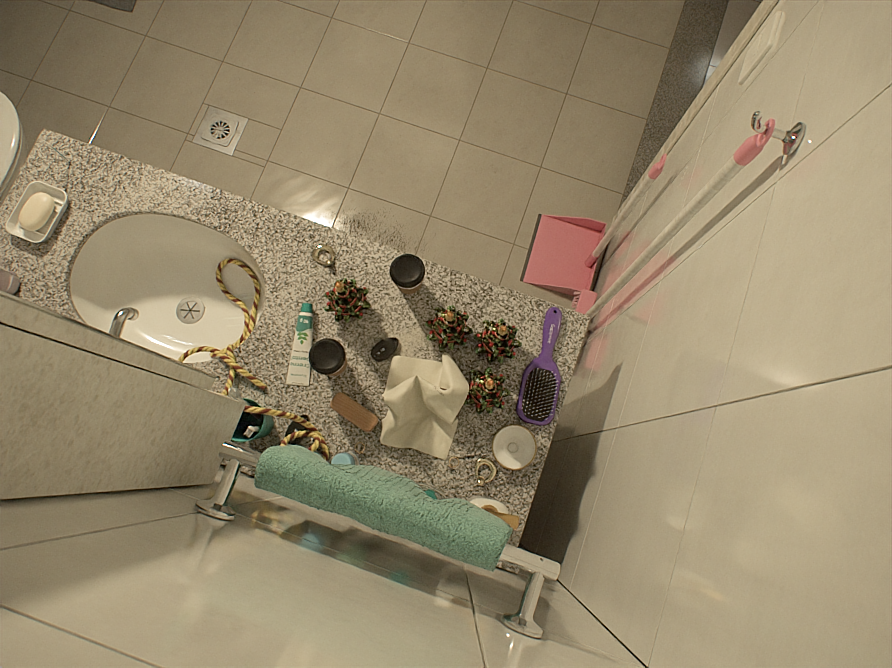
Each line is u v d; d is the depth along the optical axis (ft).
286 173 7.506
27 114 7.626
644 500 3.020
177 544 1.717
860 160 2.083
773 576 1.755
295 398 4.179
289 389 4.191
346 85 7.755
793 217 2.450
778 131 2.687
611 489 3.648
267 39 7.874
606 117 7.703
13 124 6.038
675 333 3.460
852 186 2.075
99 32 7.866
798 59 3.030
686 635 2.139
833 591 1.493
